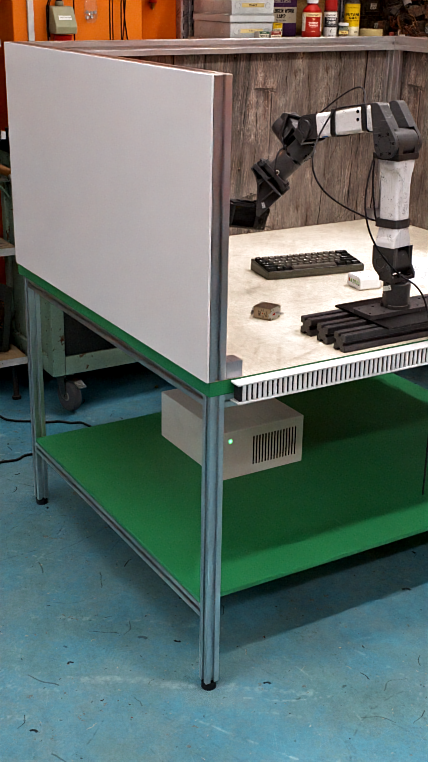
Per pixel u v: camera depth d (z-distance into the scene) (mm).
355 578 2796
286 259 2855
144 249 2190
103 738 2192
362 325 2315
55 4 3787
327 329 2268
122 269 2303
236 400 2085
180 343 2120
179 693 2334
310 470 2895
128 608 2647
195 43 2936
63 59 2387
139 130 2116
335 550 2489
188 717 2259
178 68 1959
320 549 2492
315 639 2534
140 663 2435
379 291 2685
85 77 2299
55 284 2674
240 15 4059
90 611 2632
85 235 2450
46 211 2641
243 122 3145
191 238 2004
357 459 2967
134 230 2216
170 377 2229
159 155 2060
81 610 2636
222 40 2977
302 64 3187
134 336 2308
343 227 3383
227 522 2610
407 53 3305
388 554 2917
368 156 3432
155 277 2167
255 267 2831
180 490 2770
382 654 2481
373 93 3360
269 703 2306
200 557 2449
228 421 2853
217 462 2147
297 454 2938
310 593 2724
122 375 4207
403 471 2898
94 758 2135
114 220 2295
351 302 2429
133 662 2438
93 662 2436
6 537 2974
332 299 2611
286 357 2202
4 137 3678
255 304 2561
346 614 2636
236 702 2308
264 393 2096
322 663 2445
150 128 2073
